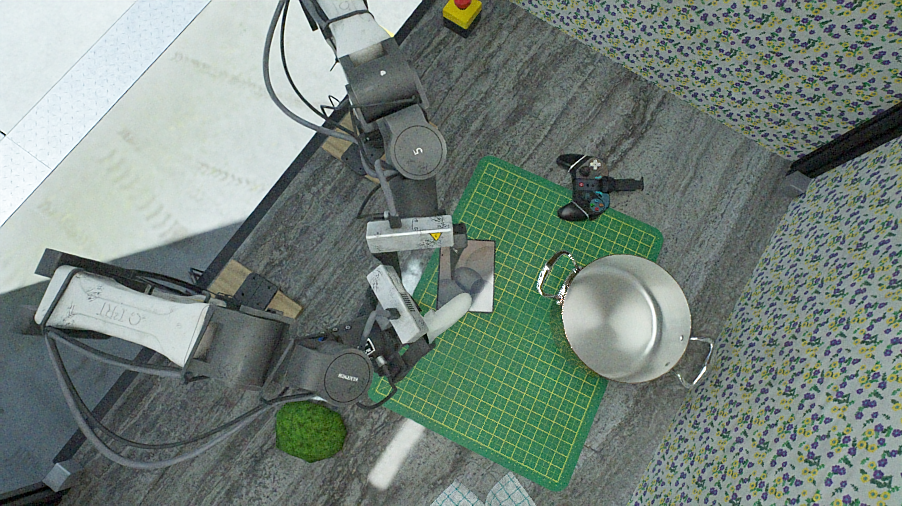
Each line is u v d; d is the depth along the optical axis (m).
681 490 0.738
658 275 0.857
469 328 0.924
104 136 1.973
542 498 0.861
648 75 1.034
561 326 0.815
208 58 2.058
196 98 2.014
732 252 0.964
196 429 0.882
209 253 1.870
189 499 0.856
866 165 0.812
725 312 0.937
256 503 0.855
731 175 1.000
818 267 0.762
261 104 2.012
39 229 1.885
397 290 0.481
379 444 0.879
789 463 0.575
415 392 0.897
